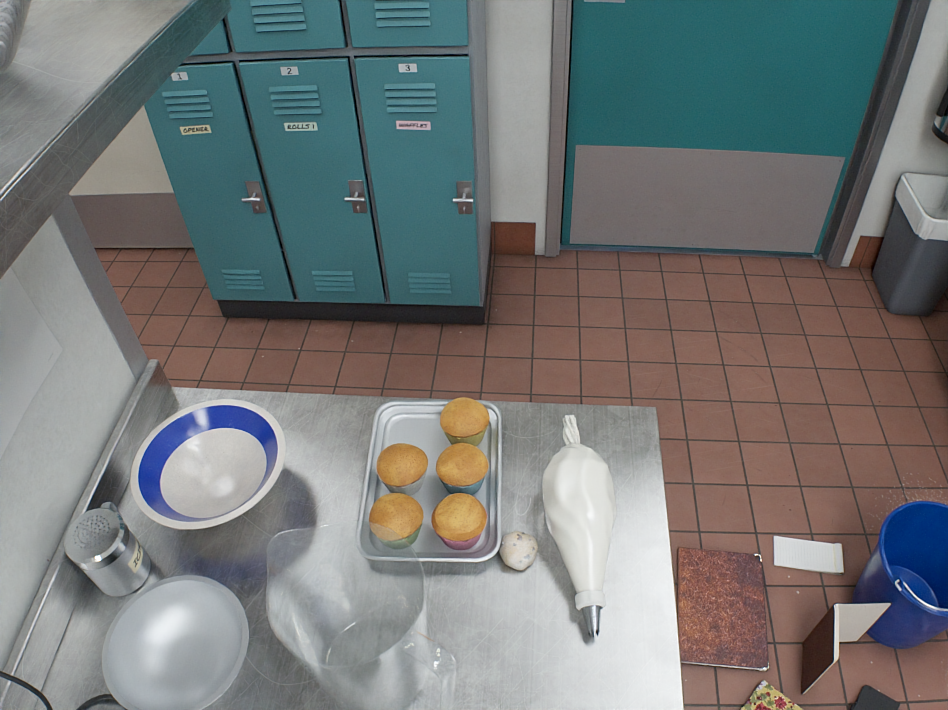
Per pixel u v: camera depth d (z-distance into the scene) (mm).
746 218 2499
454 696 718
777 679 1552
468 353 2319
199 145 1946
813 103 2159
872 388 2145
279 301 2409
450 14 1635
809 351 2267
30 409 746
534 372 2251
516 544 811
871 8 1916
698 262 2597
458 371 2266
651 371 2234
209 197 2074
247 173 2004
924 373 2178
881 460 1957
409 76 1758
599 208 2531
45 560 770
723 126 2255
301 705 715
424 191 2004
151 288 2619
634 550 828
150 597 755
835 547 1763
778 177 2366
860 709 1471
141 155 2469
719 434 2053
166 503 839
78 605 795
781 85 2130
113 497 882
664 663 732
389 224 2097
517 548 808
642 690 713
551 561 823
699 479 1949
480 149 2020
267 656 753
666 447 2030
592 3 2013
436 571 820
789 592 1701
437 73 1746
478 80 1881
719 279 2528
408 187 1999
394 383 2241
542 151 2346
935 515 1561
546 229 2559
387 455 872
